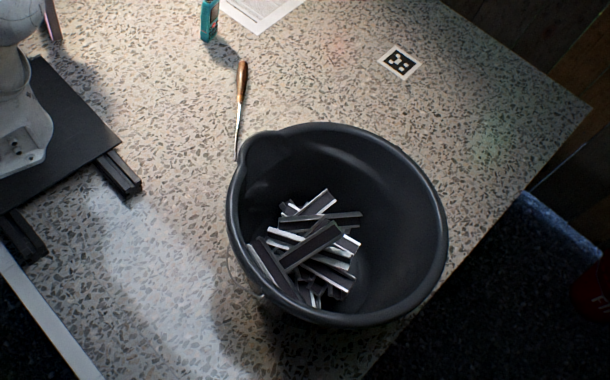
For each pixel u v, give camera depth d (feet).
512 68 4.476
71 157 3.209
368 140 2.813
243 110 3.801
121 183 3.181
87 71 3.794
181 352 2.818
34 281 2.915
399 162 2.777
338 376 2.866
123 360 2.755
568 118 4.237
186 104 3.757
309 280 2.925
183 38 4.115
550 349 6.113
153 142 3.537
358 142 2.846
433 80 4.256
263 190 2.958
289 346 2.917
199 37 4.146
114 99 3.689
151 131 3.584
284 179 3.038
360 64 4.238
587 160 6.211
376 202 3.032
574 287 6.440
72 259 3.014
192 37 4.135
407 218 2.831
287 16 4.432
